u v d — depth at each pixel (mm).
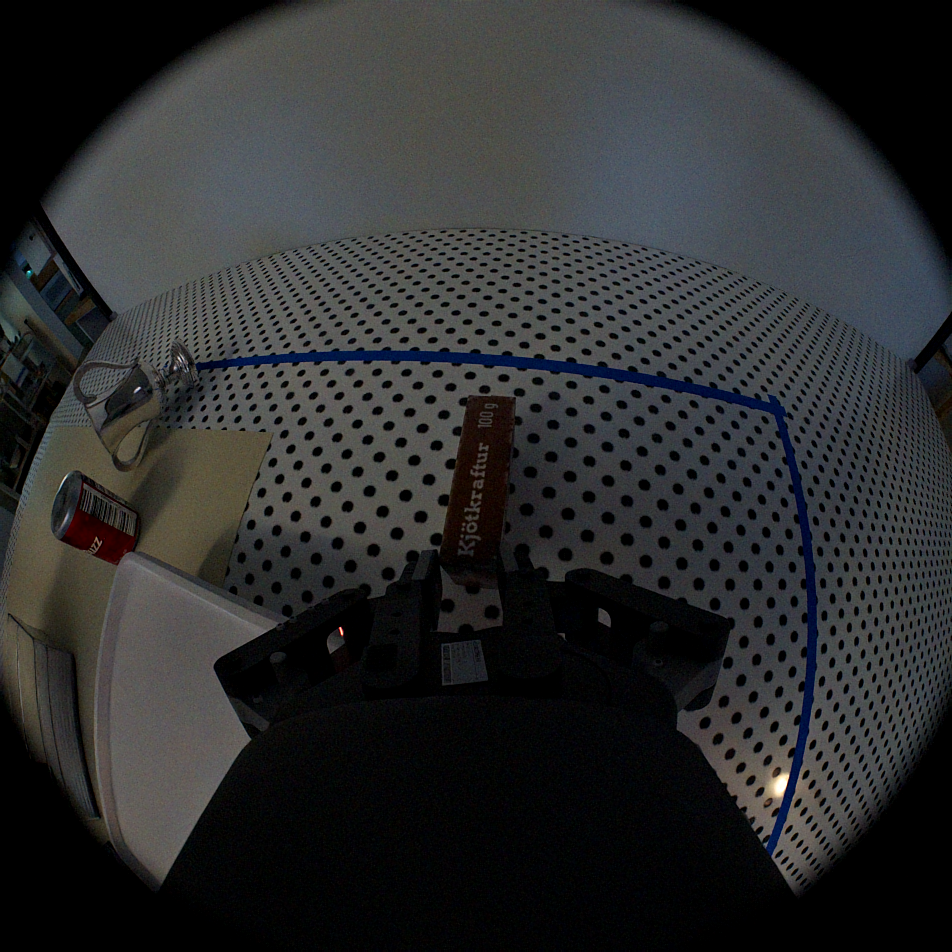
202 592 142
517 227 384
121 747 102
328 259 390
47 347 1158
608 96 192
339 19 101
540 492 231
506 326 300
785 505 212
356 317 322
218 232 373
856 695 133
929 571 152
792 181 188
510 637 69
